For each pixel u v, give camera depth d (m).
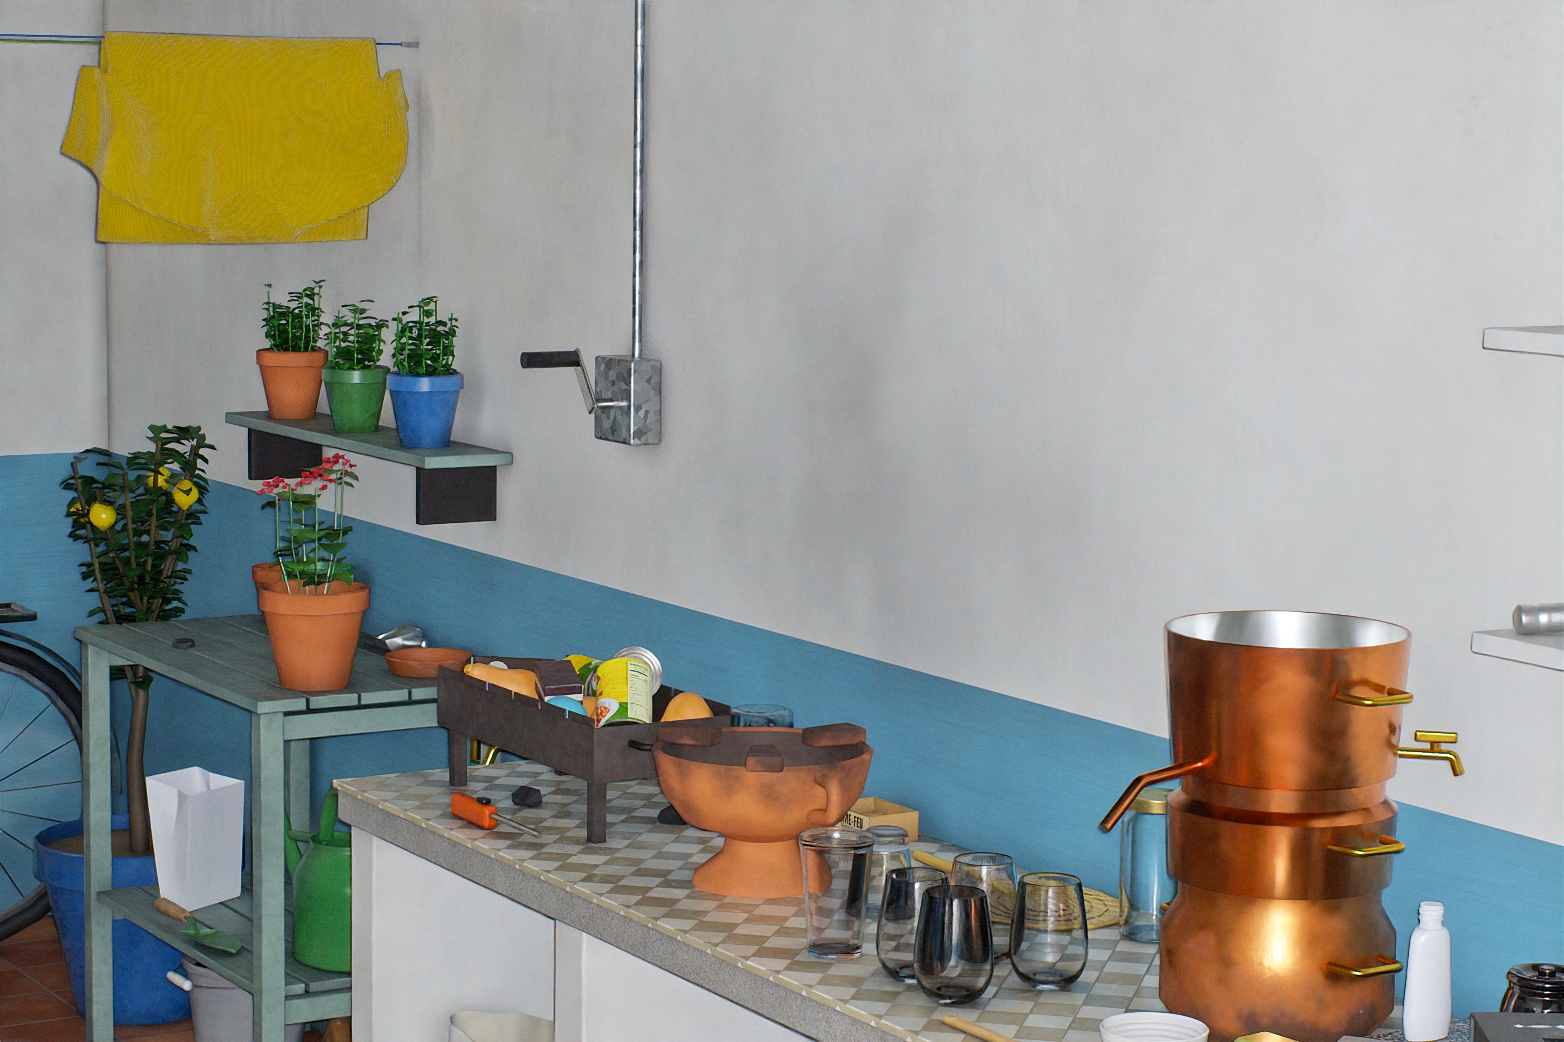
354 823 4.791
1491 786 3.577
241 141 5.578
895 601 4.556
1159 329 4.027
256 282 6.418
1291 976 3.460
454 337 5.688
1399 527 3.680
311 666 5.426
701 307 4.965
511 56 5.452
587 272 5.266
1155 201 4.021
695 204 4.965
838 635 4.685
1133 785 3.452
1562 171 3.440
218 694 5.472
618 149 5.159
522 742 4.576
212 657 5.748
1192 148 3.955
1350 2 3.704
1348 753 3.446
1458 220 3.575
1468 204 3.561
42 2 6.984
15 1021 6.384
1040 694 4.277
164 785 5.967
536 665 4.658
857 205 4.586
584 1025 4.262
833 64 4.619
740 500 4.897
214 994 5.946
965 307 4.376
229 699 5.432
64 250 7.068
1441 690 3.636
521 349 5.476
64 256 7.070
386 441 5.675
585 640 5.336
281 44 5.611
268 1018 5.414
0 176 6.979
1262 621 3.668
